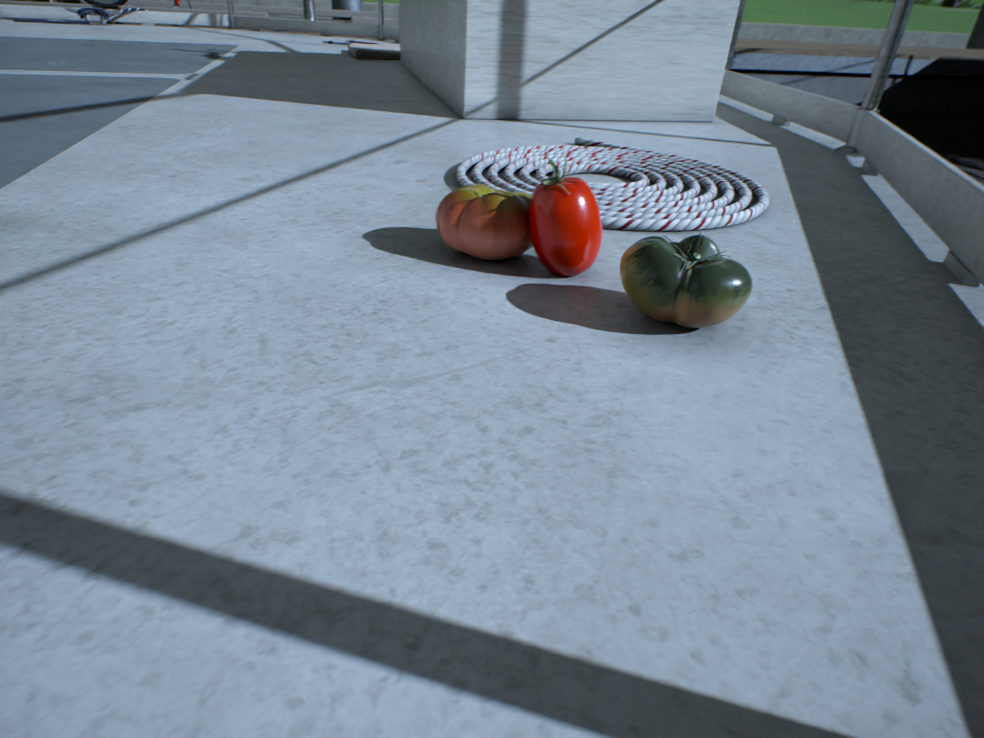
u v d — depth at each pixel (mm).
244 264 497
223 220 589
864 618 229
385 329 411
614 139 1057
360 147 904
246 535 250
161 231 555
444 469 291
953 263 559
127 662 201
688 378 374
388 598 227
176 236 546
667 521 268
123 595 223
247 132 961
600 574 241
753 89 1427
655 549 254
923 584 244
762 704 198
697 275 395
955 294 513
